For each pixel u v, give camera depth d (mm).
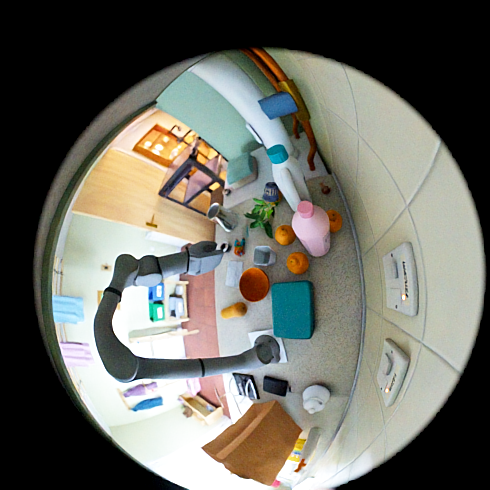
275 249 483
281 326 368
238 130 524
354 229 339
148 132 1211
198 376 210
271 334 449
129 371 103
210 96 238
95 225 952
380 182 113
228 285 574
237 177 578
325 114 141
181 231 1487
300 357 396
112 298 158
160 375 154
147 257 281
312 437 236
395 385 68
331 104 86
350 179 236
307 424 317
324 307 381
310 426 307
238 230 581
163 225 1260
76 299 387
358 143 111
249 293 492
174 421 1151
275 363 437
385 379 98
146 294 1832
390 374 91
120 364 97
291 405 374
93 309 909
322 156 469
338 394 300
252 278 503
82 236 746
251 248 536
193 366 210
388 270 135
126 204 822
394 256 119
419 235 67
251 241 540
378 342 186
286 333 359
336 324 355
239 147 668
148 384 1315
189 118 353
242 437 214
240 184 640
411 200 63
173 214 1375
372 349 213
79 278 728
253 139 608
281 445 213
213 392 1806
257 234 528
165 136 1718
